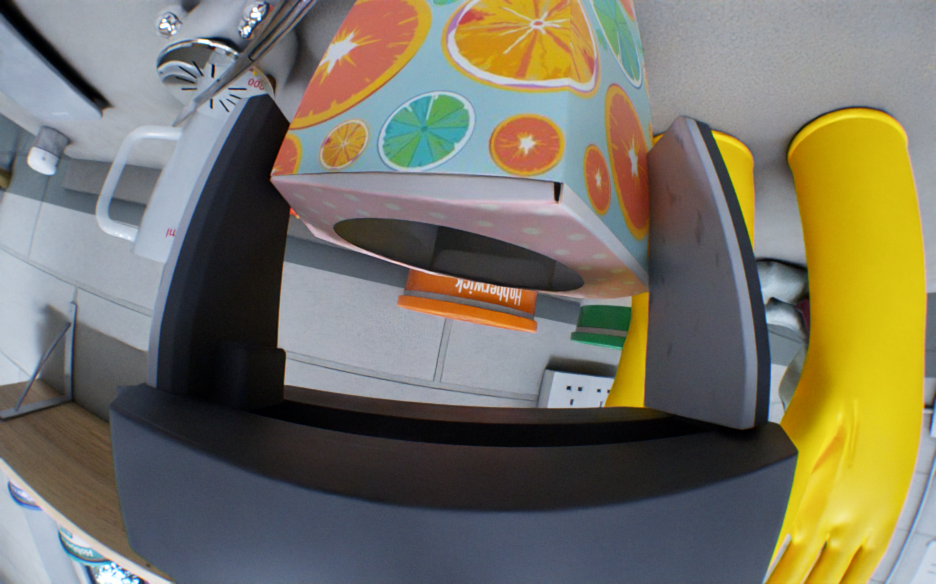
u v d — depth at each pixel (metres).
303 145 0.050
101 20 0.072
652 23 0.091
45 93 0.093
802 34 0.054
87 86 0.129
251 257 0.056
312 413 0.058
